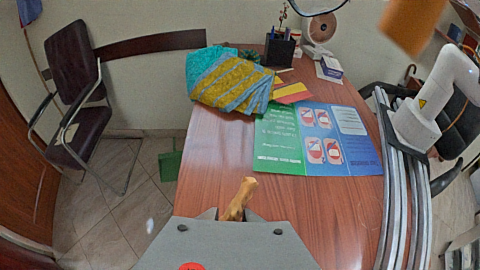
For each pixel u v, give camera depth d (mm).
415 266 113
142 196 917
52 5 308
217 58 451
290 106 417
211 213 148
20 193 334
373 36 638
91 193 855
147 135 1217
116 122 1097
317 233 218
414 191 234
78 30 458
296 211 245
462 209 566
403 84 862
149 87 884
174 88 907
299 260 64
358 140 346
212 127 361
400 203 205
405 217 178
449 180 274
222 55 413
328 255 191
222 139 340
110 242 667
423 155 262
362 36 651
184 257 63
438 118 469
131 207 855
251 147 330
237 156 315
